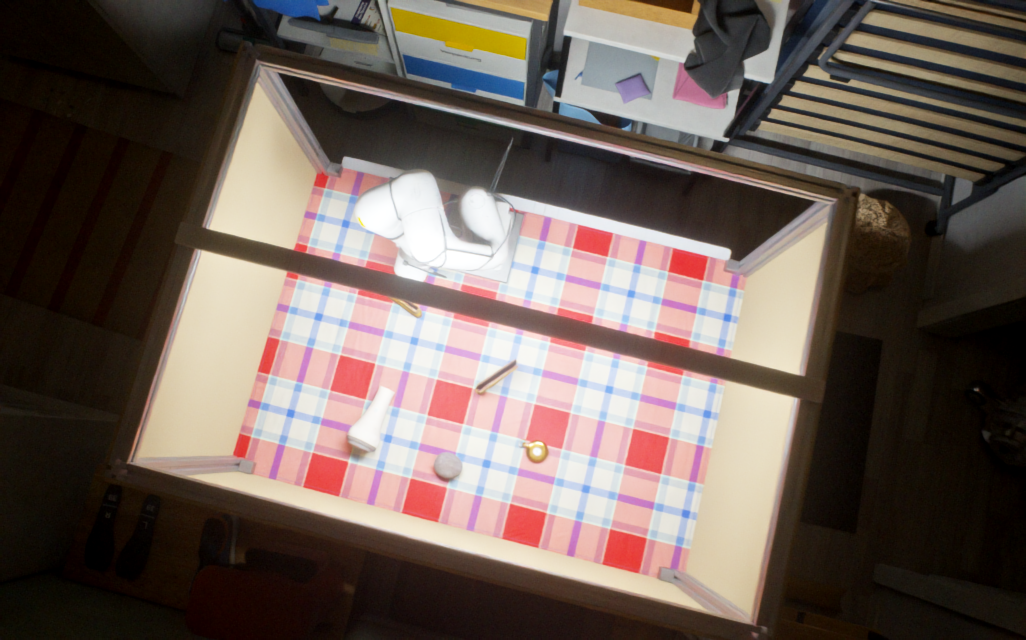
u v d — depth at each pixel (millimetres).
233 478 1542
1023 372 2582
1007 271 2188
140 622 1859
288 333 1754
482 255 1408
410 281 1191
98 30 2267
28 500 1890
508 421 1726
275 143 1513
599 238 1790
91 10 2143
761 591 1141
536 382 1739
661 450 1717
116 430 1171
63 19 2252
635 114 2188
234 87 1256
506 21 1977
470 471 1709
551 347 1751
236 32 2704
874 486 2524
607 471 1710
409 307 1672
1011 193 2263
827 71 1836
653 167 2514
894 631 2304
